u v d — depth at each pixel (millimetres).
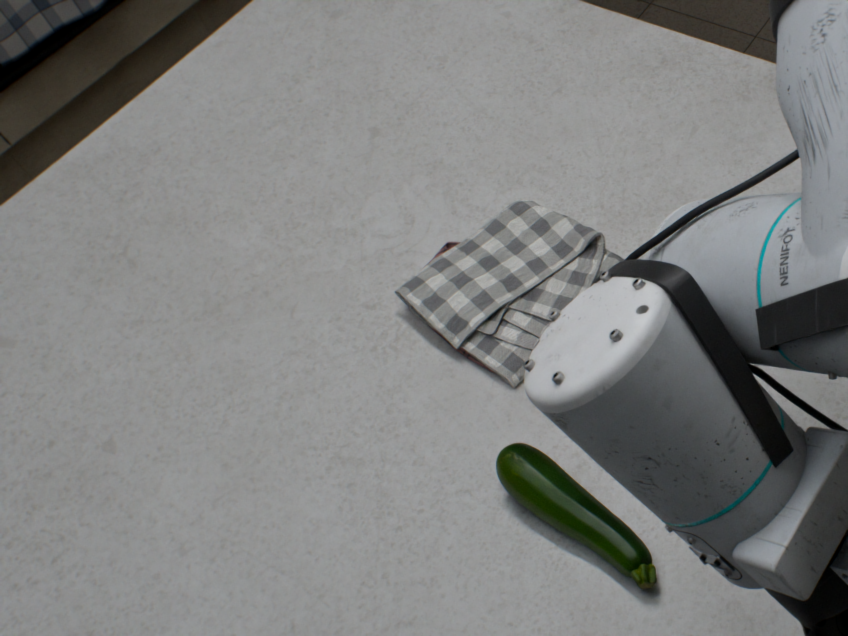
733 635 904
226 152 1286
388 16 1424
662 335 507
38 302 1163
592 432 517
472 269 1103
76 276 1182
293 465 1025
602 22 1394
